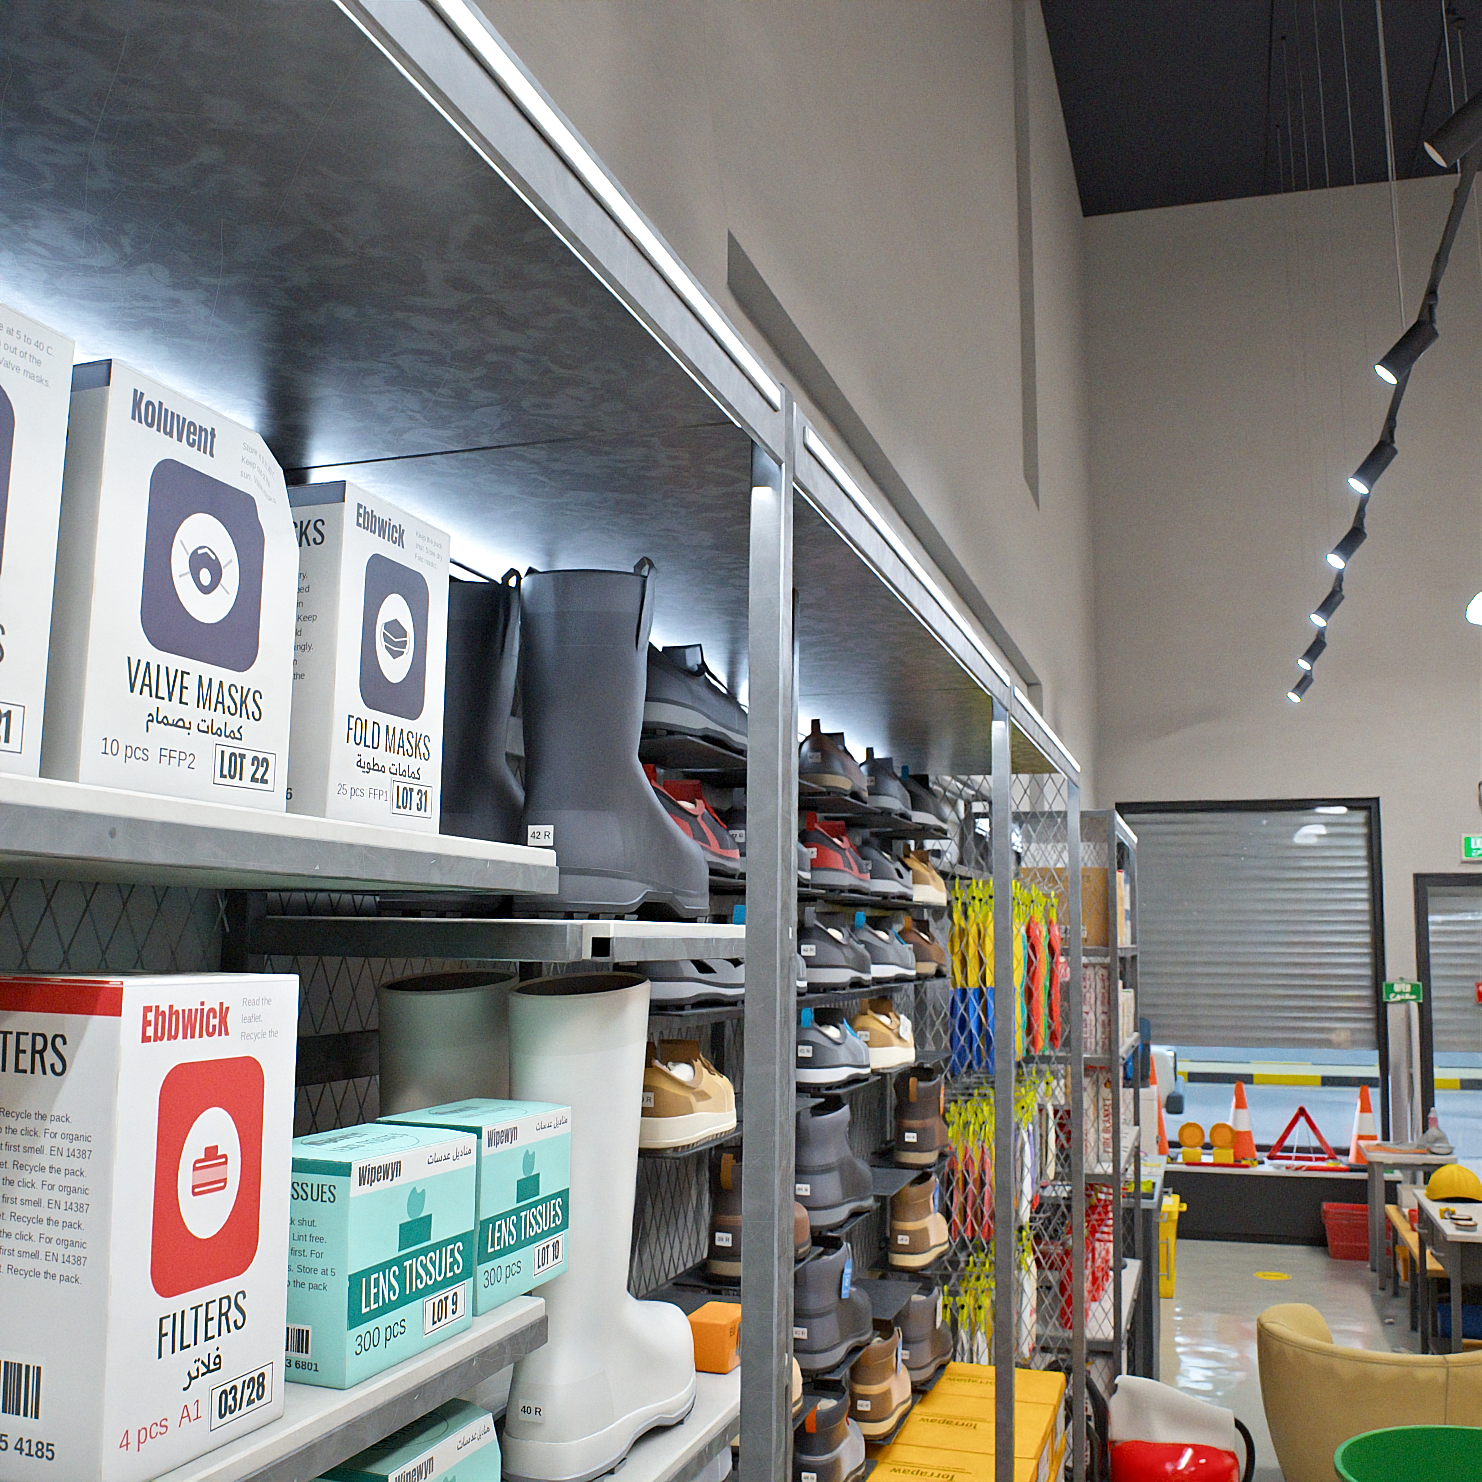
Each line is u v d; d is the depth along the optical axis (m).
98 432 0.625
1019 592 6.115
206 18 0.572
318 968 1.274
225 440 0.701
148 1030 0.633
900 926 3.619
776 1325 0.946
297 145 0.669
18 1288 0.618
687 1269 1.924
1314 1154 9.360
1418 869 9.315
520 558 1.423
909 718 2.433
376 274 0.805
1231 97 8.976
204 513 0.686
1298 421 9.918
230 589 0.703
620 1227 1.109
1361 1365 4.395
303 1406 0.729
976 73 5.967
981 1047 3.185
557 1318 1.069
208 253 0.779
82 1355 0.603
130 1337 0.613
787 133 2.840
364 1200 0.786
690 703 1.650
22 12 0.565
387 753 0.836
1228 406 10.082
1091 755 9.518
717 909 2.061
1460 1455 3.120
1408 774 9.409
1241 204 10.232
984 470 5.252
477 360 0.928
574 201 0.687
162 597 0.656
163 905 1.086
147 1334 0.624
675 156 2.217
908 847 2.945
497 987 1.162
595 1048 1.095
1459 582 9.458
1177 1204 7.664
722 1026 2.185
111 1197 0.608
